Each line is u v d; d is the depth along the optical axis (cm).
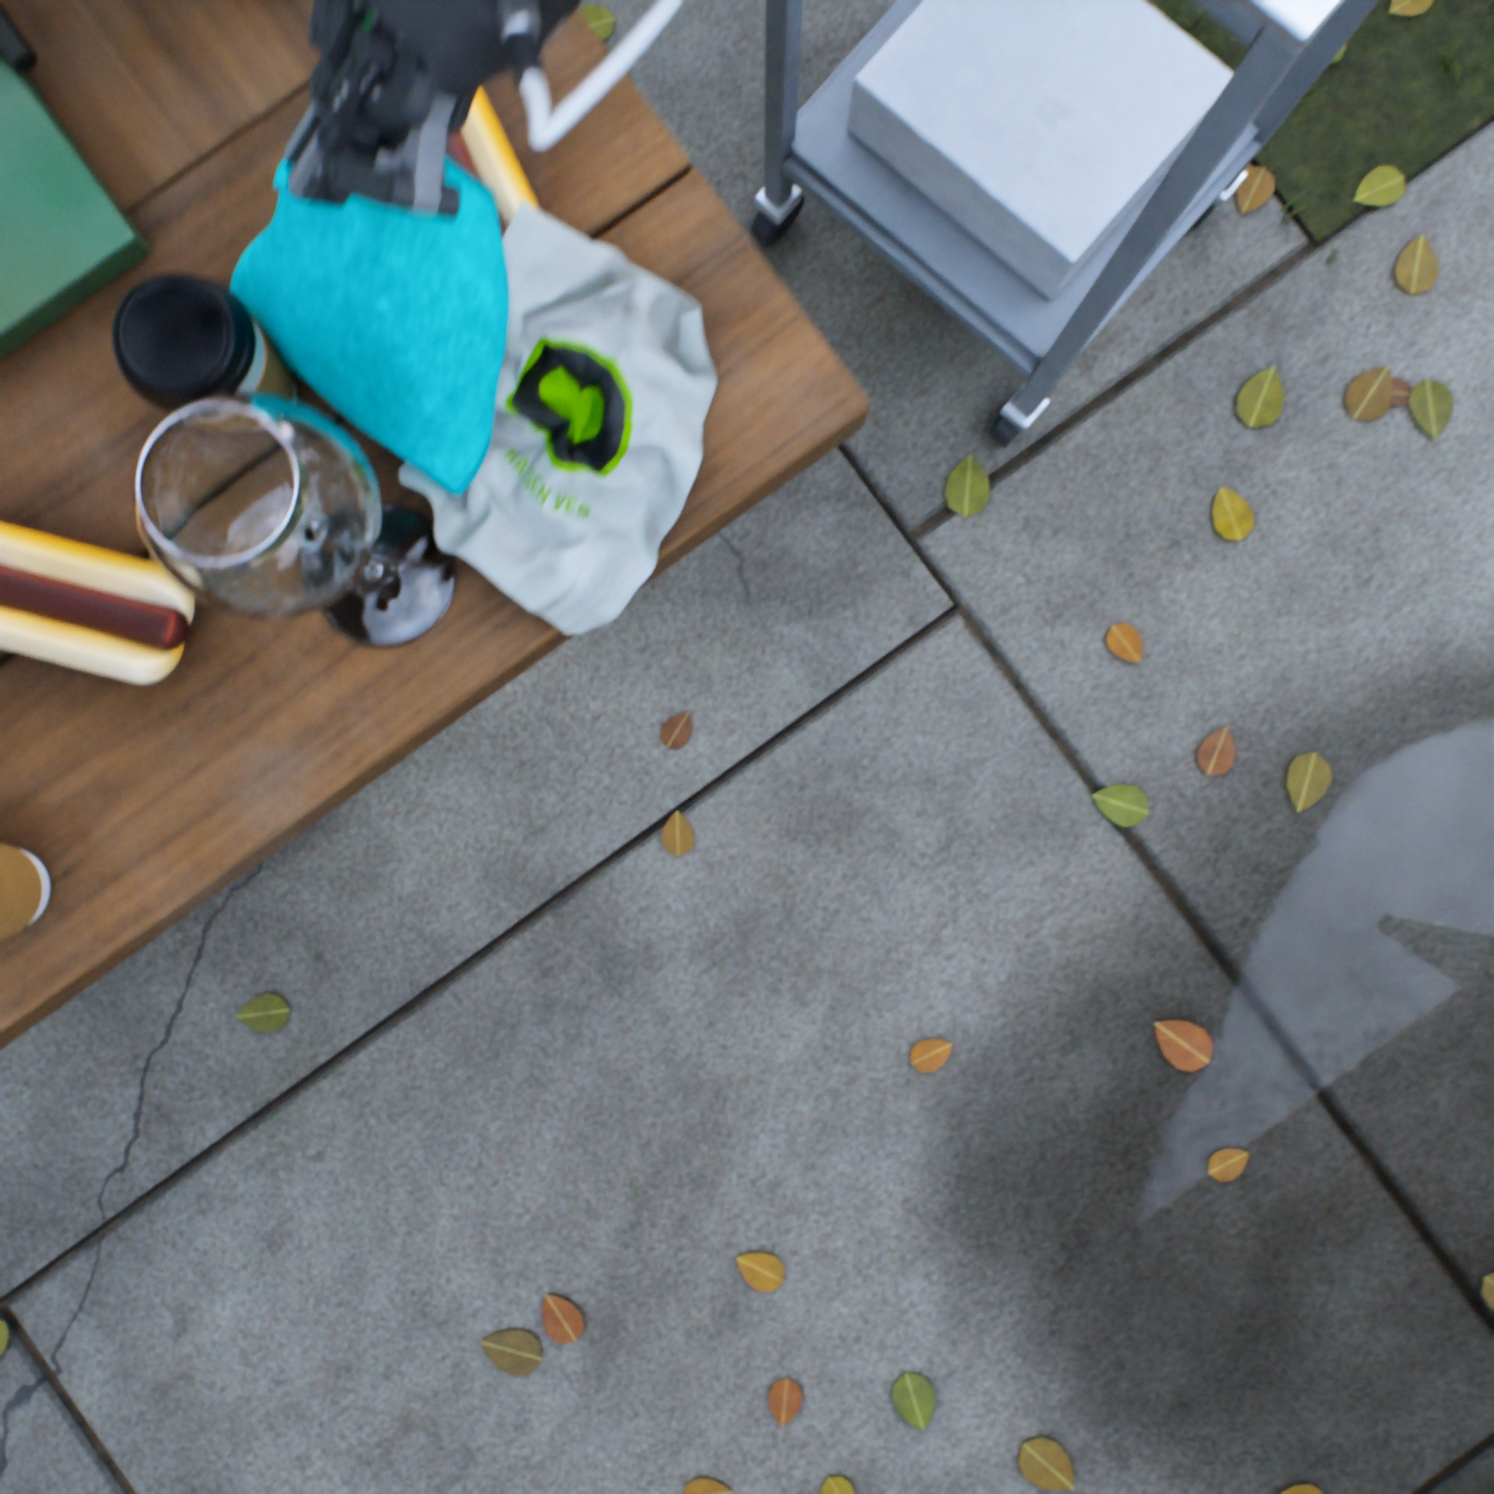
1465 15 159.5
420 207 44.8
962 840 155.3
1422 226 158.4
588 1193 153.6
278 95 73.7
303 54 73.8
